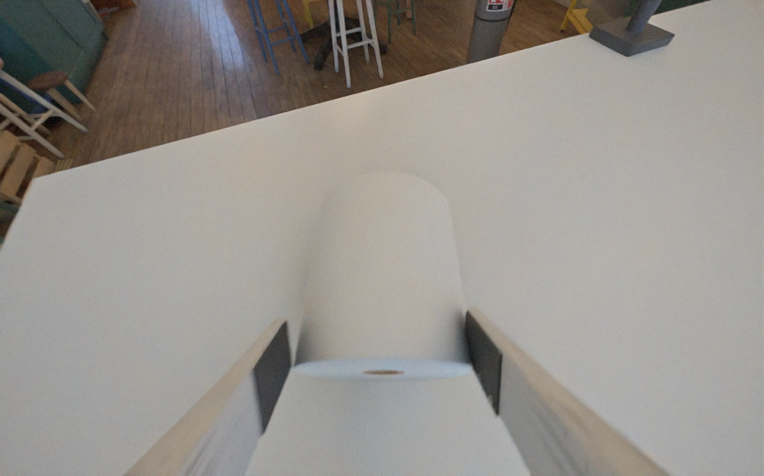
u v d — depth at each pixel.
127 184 0.233
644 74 0.284
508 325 0.154
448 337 0.092
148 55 2.348
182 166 0.242
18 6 1.705
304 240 0.192
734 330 0.146
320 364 0.092
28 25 1.727
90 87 2.091
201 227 0.203
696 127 0.235
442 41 2.211
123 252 0.194
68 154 1.650
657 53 0.305
